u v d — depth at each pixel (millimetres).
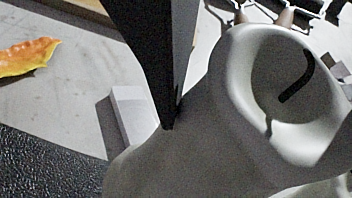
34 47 323
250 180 82
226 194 97
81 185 258
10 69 297
